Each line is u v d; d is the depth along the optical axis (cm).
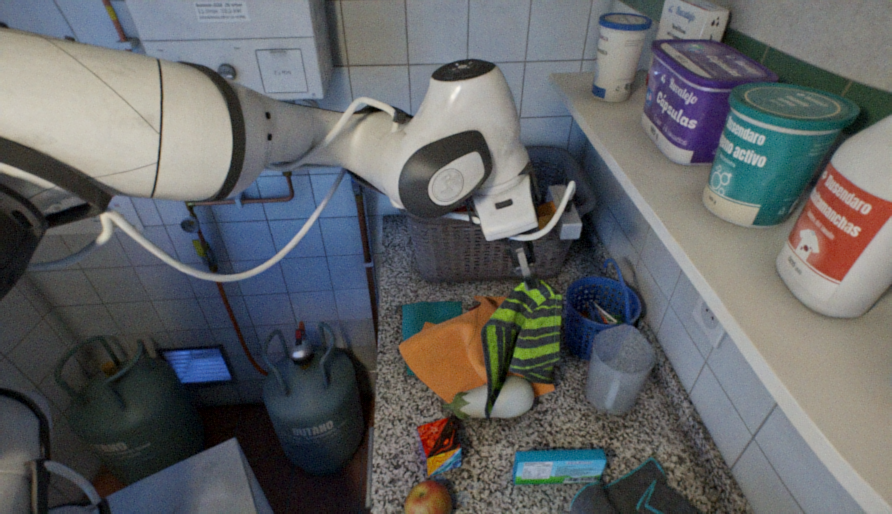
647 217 58.3
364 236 149.6
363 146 56.3
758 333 42.0
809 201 44.0
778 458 70.8
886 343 41.4
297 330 154.4
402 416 95.4
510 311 74.0
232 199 142.5
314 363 158.5
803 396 37.0
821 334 42.0
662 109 67.4
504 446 90.6
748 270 48.6
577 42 124.3
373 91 127.0
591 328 106.1
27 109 31.0
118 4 109.9
